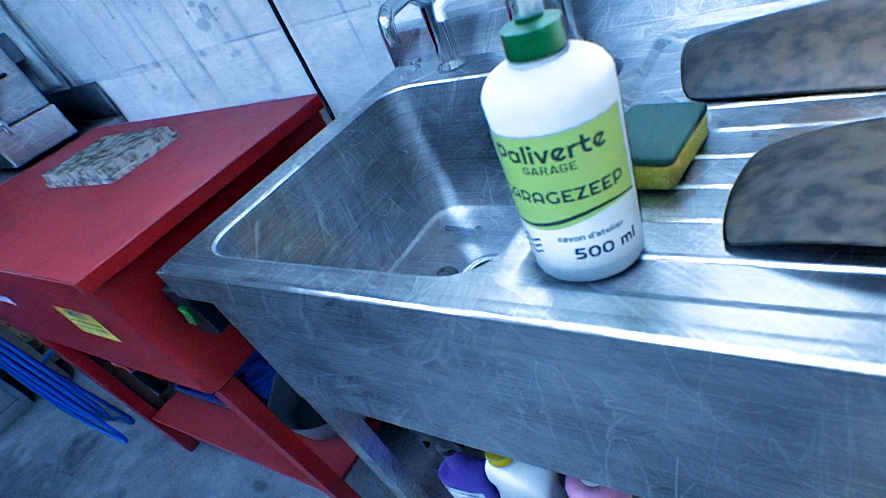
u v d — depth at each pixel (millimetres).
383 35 709
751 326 307
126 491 1629
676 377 338
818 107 454
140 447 1760
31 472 1850
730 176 424
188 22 1101
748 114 480
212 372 849
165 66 1243
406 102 860
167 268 622
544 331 366
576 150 310
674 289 355
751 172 402
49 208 967
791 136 436
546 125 301
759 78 487
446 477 940
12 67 1289
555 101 291
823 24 469
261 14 998
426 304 417
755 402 331
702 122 453
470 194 943
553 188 329
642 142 441
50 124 1362
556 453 519
